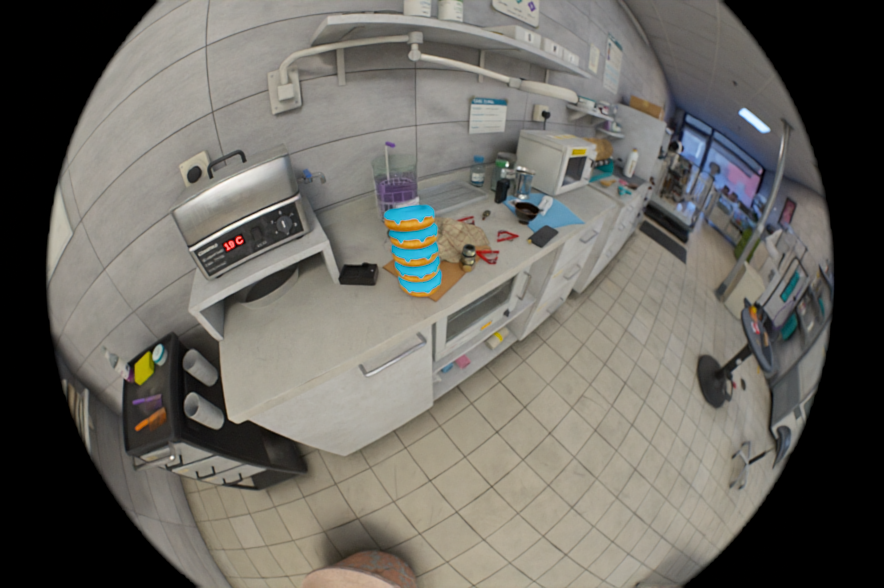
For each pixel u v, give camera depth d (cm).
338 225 72.8
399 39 37.8
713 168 317.9
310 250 44.8
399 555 56.2
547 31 66.8
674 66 129.6
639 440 87.5
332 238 67.7
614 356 131.1
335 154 62.3
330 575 27.1
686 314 151.6
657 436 85.5
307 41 35.4
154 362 33.1
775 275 80.9
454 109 75.2
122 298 28.6
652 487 62.5
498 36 44.2
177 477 44.2
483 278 57.0
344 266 55.2
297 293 52.1
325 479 81.2
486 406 114.5
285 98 38.7
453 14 38.6
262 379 36.0
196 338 58.4
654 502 54.3
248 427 59.6
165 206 34.0
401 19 31.4
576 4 57.6
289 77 38.4
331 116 54.2
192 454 27.7
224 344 39.8
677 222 245.2
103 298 20.4
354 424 67.1
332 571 28.9
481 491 82.2
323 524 62.8
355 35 37.2
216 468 36.4
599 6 61.1
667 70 159.5
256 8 19.1
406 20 32.0
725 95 84.4
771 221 139.1
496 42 48.0
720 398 82.8
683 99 246.0
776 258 86.3
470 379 125.8
